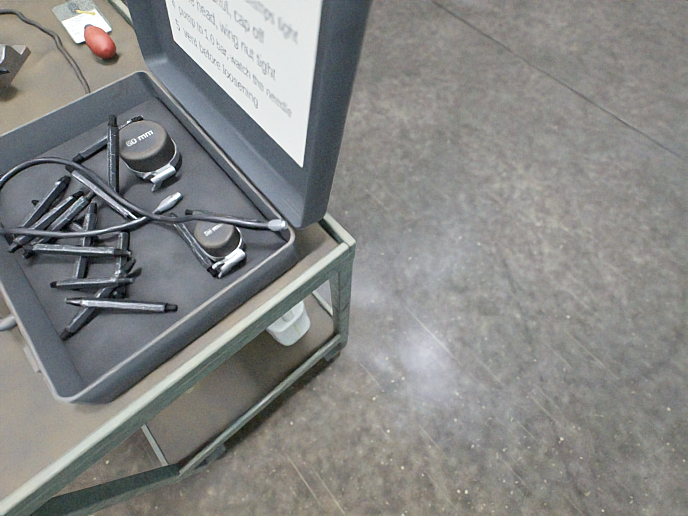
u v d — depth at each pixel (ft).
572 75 5.966
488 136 5.413
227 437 2.837
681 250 4.621
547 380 3.945
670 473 3.590
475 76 5.954
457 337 4.137
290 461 3.607
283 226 1.385
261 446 3.662
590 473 3.582
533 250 4.612
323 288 4.380
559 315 4.253
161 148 1.570
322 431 3.721
